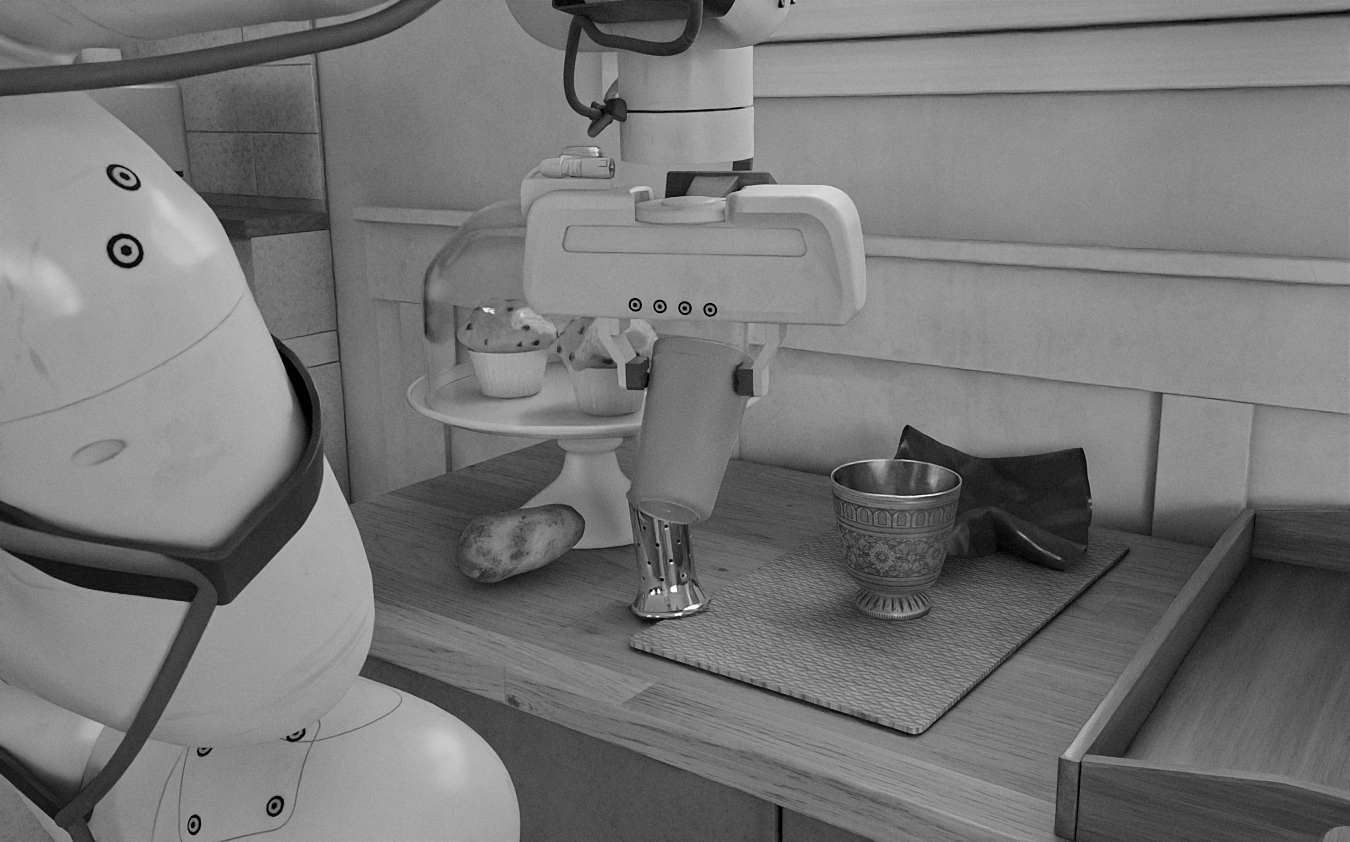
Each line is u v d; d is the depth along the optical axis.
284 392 0.344
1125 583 0.886
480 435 1.427
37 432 0.297
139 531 0.314
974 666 0.749
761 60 1.101
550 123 1.277
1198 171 0.926
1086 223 0.980
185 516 0.317
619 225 0.732
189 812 0.399
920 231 1.062
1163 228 0.948
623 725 0.720
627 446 1.246
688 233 0.723
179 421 0.310
